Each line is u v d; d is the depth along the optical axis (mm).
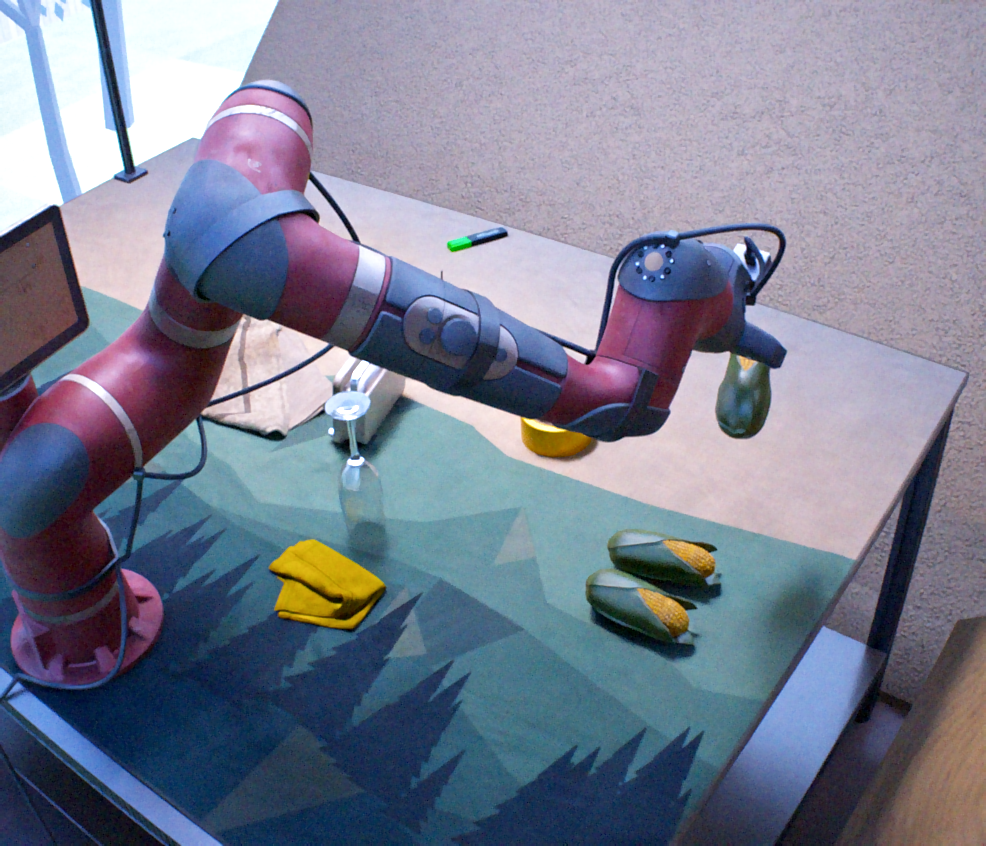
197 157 957
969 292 2374
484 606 1437
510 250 2165
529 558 1502
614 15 2932
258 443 1726
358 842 1167
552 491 1606
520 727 1282
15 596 1380
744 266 1151
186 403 1270
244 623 1430
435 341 962
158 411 1233
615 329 1061
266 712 1313
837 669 2122
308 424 1758
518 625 1408
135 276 2169
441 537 1542
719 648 1359
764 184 2650
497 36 3100
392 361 971
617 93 2885
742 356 1250
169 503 1623
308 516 1588
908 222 2467
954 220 2416
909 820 1467
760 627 1382
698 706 1291
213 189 900
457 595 1454
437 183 3103
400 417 1761
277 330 1911
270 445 1721
